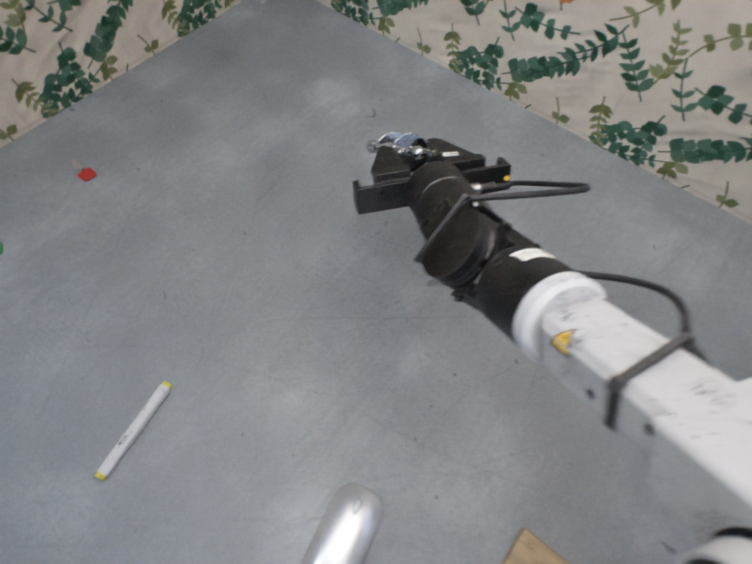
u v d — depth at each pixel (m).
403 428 0.613
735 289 0.726
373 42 0.983
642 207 0.796
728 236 0.773
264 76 0.924
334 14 1.024
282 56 0.954
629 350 0.251
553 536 0.559
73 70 0.842
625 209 0.793
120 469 0.580
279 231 0.753
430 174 0.454
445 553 0.547
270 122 0.866
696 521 0.204
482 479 0.586
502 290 0.315
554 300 0.289
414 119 0.880
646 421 0.224
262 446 0.597
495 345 0.671
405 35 0.961
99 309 0.680
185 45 0.961
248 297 0.696
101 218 0.755
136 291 0.695
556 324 0.280
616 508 0.575
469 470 0.591
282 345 0.662
